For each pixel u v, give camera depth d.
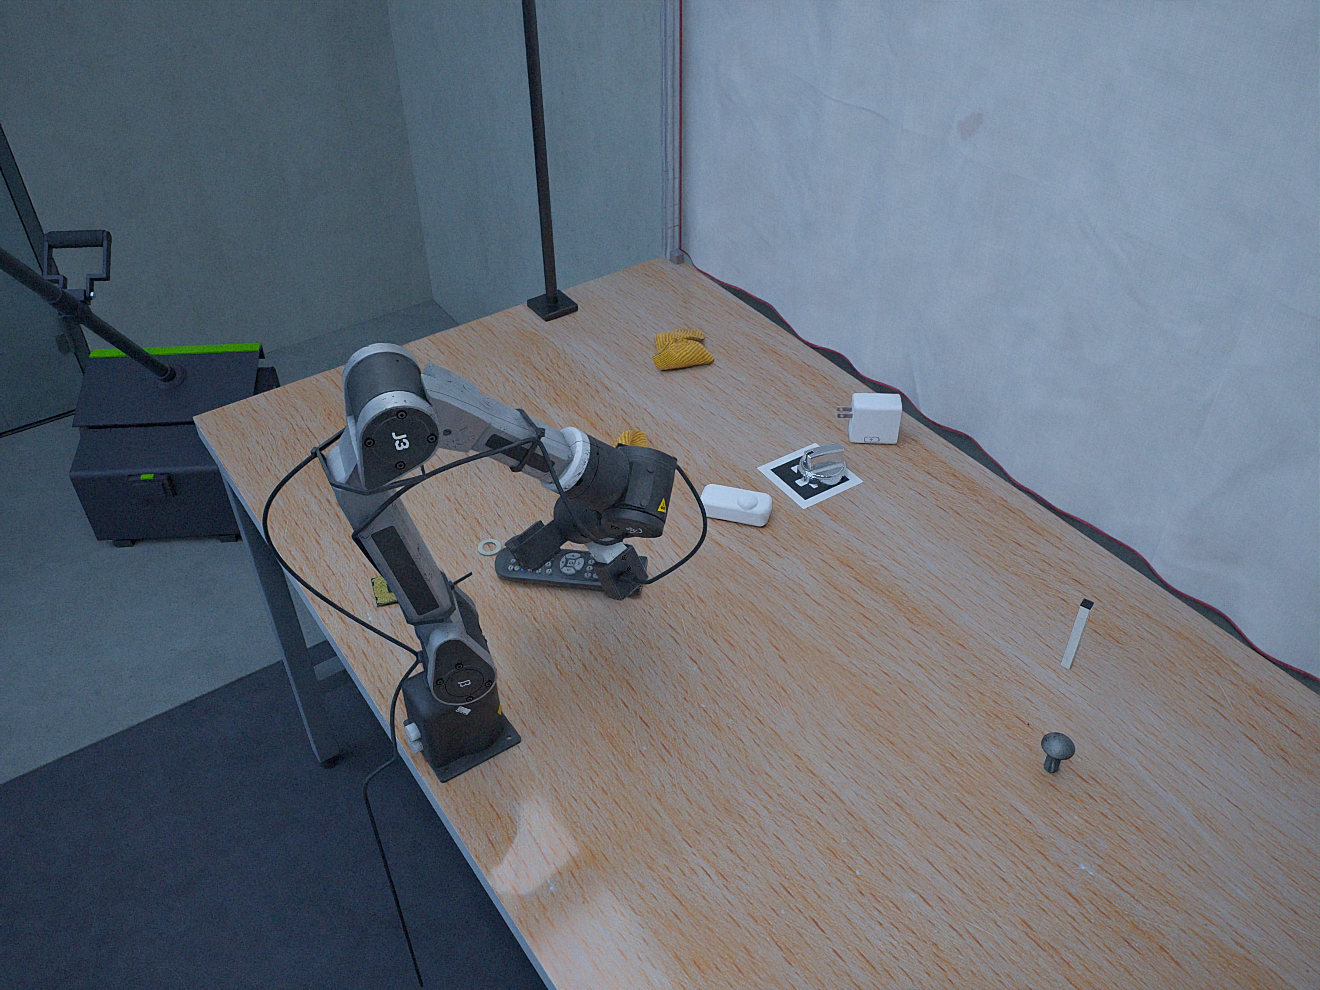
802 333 1.697
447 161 2.816
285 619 1.795
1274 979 0.948
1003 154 1.276
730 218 1.754
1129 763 1.115
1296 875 1.021
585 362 1.664
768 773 1.109
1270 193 1.042
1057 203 1.242
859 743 1.135
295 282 3.022
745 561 1.338
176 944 1.789
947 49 1.291
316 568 1.333
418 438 0.856
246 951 1.779
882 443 1.506
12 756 2.060
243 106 2.701
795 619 1.266
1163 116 1.091
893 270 1.498
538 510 1.411
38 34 2.385
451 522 1.394
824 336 1.672
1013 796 1.087
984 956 0.964
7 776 2.027
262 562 1.709
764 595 1.295
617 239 2.230
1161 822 1.064
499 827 1.064
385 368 0.874
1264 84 1.005
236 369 2.510
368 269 3.125
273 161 2.814
